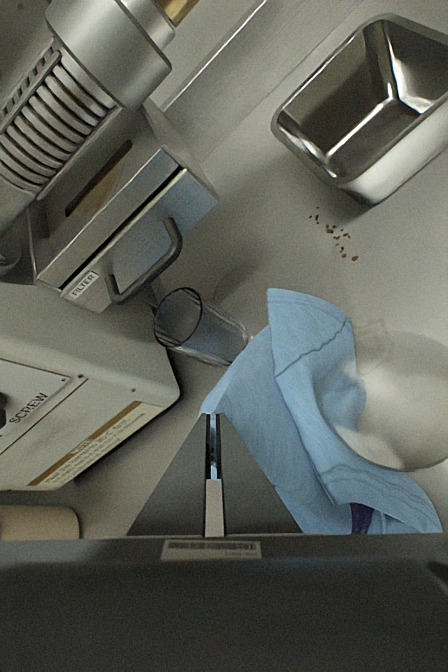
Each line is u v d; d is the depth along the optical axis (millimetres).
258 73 561
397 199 415
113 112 299
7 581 52
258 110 592
